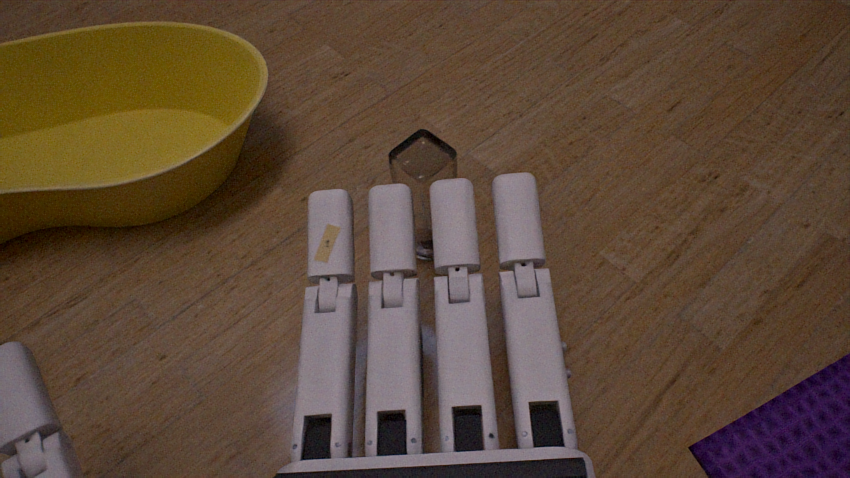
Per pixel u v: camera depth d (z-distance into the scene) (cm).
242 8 37.4
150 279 26.0
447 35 34.7
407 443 15.0
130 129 31.3
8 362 16.1
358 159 29.5
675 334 23.2
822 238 25.4
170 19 37.2
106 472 21.3
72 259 26.9
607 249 25.7
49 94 30.7
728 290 24.2
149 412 22.6
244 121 24.9
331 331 16.9
